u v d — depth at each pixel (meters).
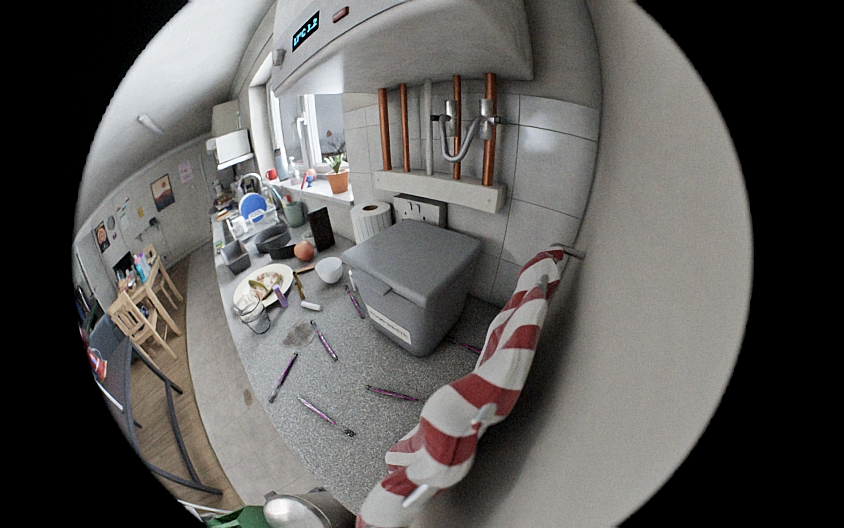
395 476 0.073
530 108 0.272
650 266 0.057
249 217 1.063
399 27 0.110
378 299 0.380
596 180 0.235
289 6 0.116
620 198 0.120
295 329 0.489
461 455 0.070
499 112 0.312
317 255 0.791
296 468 0.629
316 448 0.247
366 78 0.282
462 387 0.114
